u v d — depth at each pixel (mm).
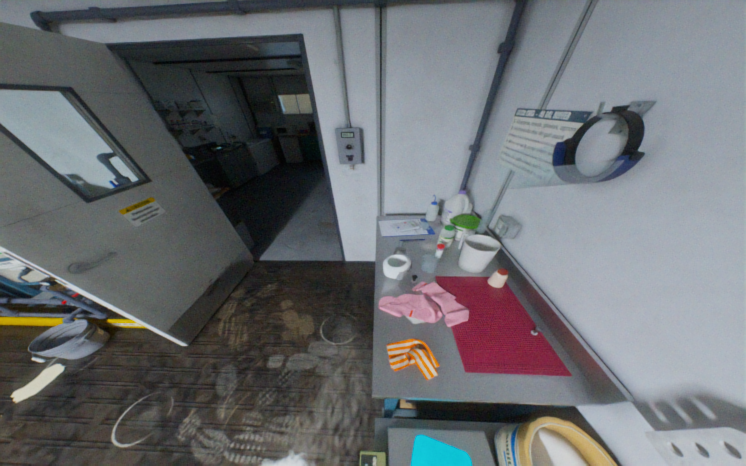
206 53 2793
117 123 1080
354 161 1372
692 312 428
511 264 972
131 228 1144
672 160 457
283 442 1054
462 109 1190
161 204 1298
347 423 1110
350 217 1781
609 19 580
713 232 401
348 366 1350
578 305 675
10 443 1079
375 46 1014
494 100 1154
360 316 1663
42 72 842
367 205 1687
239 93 5181
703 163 413
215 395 1234
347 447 1032
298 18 958
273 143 5790
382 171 1472
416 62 1053
